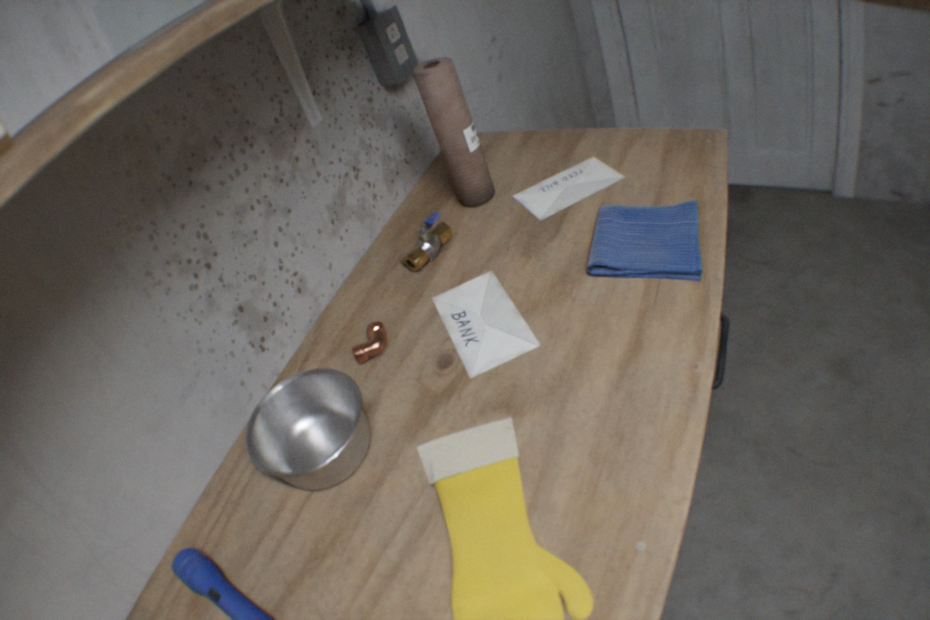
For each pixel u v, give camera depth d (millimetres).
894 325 1361
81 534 493
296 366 774
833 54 1484
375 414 667
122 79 298
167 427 609
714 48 1720
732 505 1219
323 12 779
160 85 559
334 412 682
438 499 556
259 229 726
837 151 1716
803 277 1641
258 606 512
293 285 792
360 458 602
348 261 897
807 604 947
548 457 553
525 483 540
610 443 541
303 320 816
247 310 718
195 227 632
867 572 924
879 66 1399
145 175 561
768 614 976
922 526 920
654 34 1800
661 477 493
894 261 1522
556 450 556
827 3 1366
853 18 1332
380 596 491
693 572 1134
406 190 1025
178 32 330
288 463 644
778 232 1826
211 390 670
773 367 1456
